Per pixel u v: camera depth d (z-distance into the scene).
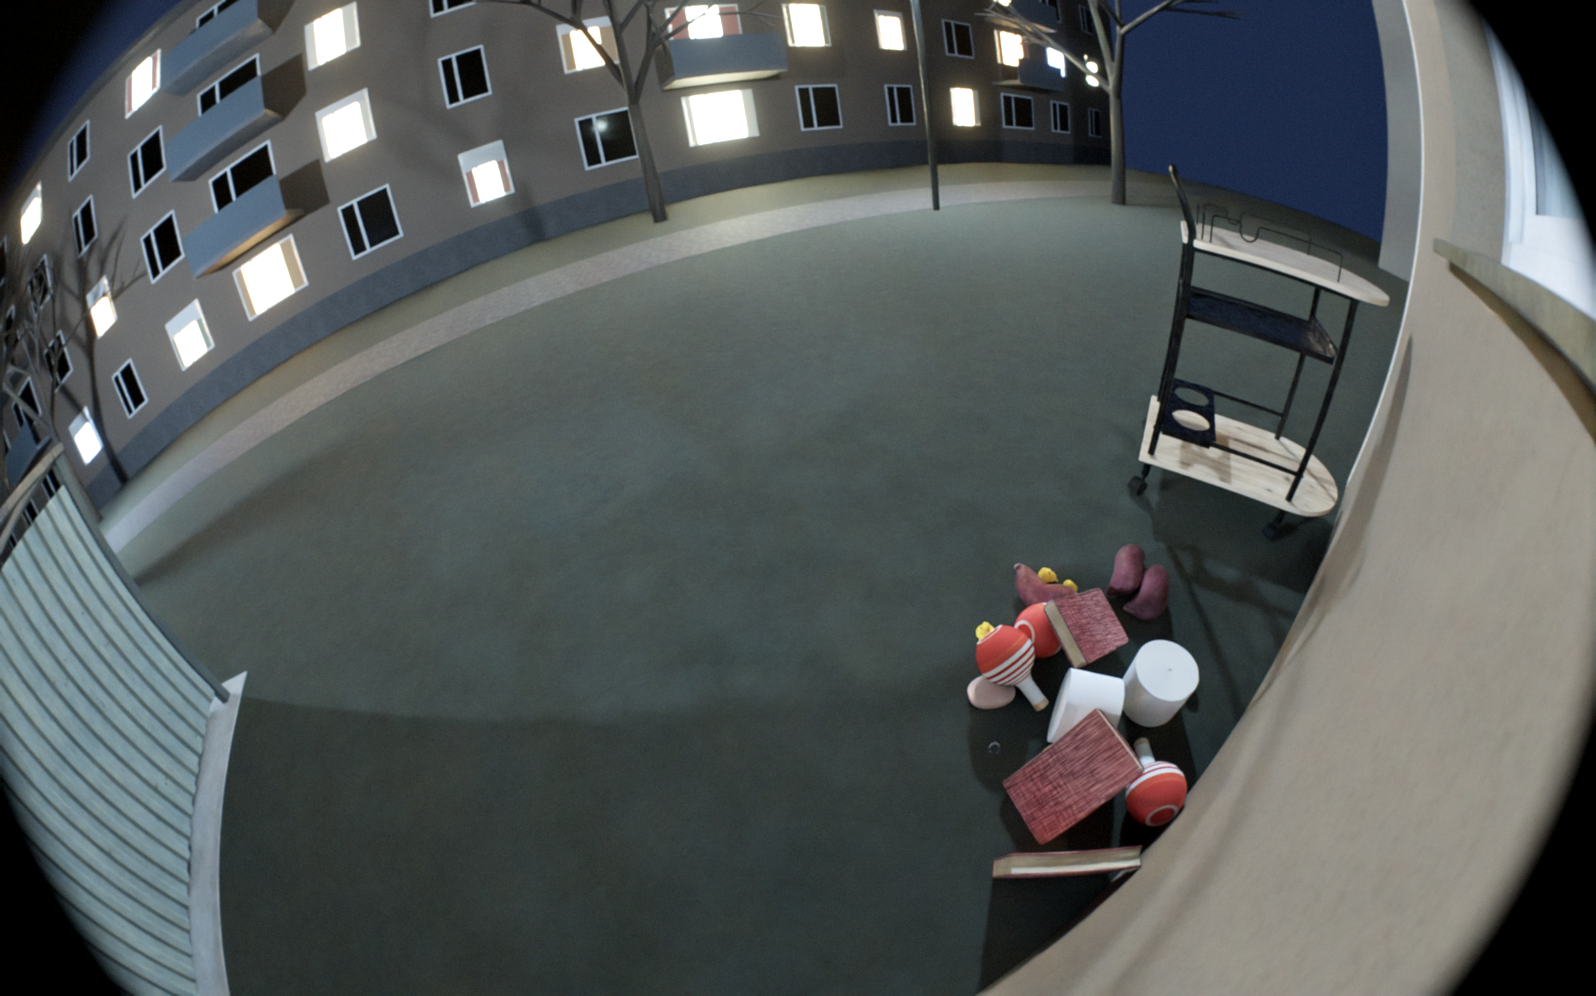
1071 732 0.657
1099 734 0.622
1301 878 0.111
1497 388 0.095
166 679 0.655
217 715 0.867
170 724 0.593
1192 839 0.361
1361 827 0.091
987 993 0.415
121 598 0.552
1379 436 0.668
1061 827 0.593
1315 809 0.154
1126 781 0.556
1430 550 0.175
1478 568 0.089
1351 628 0.313
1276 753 0.315
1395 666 0.158
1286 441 1.094
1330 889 0.080
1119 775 0.568
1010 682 0.811
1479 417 0.125
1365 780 0.117
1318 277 0.623
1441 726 0.071
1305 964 0.054
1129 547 0.981
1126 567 0.945
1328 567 0.686
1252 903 0.137
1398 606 0.203
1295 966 0.059
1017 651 0.801
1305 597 0.806
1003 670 0.801
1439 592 0.134
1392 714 0.129
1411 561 0.211
